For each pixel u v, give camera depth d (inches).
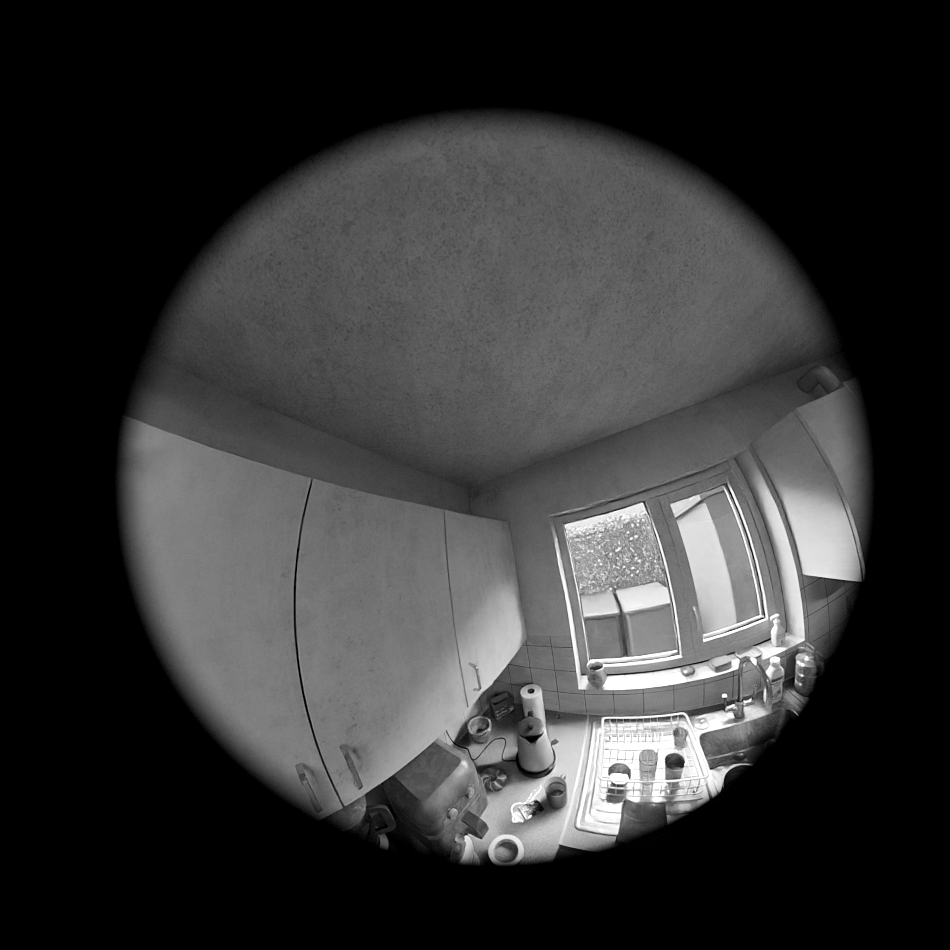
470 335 13.97
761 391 14.57
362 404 18.52
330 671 6.30
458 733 17.39
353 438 23.63
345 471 22.63
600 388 21.70
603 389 21.88
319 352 10.99
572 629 28.75
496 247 7.21
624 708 16.03
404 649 11.54
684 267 5.78
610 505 34.48
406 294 9.38
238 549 4.81
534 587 34.09
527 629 31.74
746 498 17.91
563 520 39.39
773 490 12.60
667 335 12.87
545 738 12.77
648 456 28.55
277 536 7.16
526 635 29.77
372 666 8.73
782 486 10.76
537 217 5.20
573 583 34.00
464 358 16.23
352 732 4.60
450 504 42.88
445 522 22.62
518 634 27.56
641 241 5.27
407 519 17.62
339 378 14.34
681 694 12.02
